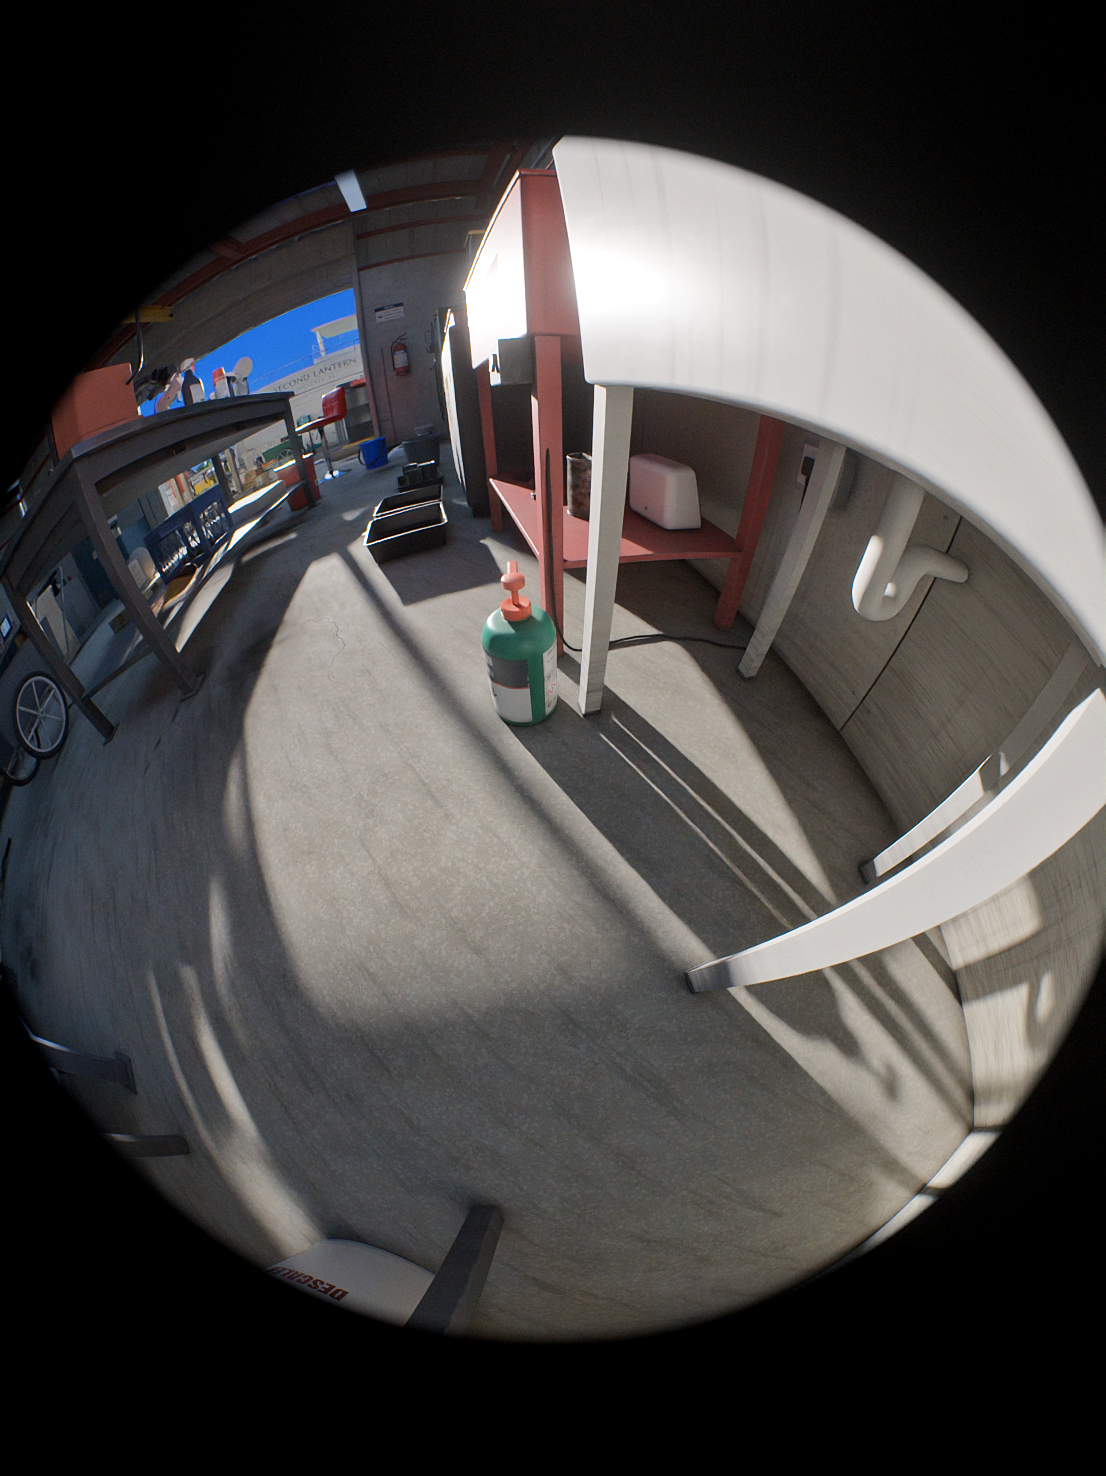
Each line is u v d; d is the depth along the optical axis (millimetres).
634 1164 245
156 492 1907
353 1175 204
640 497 696
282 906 459
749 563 678
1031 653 165
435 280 1521
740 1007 370
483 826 551
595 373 224
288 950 417
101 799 548
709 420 667
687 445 799
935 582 316
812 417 85
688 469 580
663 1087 316
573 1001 398
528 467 1134
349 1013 373
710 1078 314
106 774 606
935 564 221
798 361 70
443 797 581
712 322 92
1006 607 193
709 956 420
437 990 405
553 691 634
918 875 101
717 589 935
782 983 379
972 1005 211
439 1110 299
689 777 590
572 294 229
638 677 729
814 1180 148
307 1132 237
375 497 1729
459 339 678
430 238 1016
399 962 426
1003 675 227
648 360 156
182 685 754
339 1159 219
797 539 457
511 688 585
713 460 733
